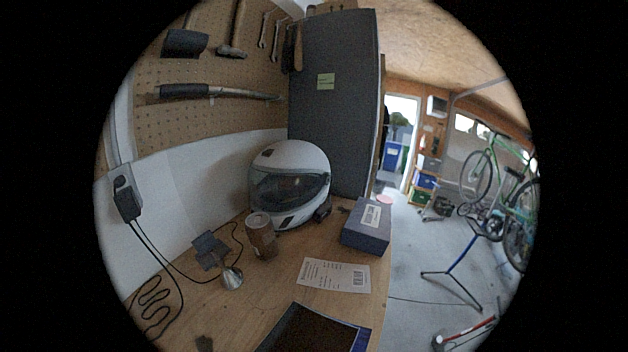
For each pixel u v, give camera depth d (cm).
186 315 12.6
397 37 68.0
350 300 22.3
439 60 73.2
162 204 20.7
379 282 25.6
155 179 18.2
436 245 132.1
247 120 38.6
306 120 56.8
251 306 19.6
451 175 198.5
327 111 51.2
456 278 75.0
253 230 25.1
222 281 21.5
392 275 106.6
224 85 26.1
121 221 9.4
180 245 26.0
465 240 127.0
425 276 97.2
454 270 91.6
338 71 41.3
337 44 35.0
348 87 43.1
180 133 20.6
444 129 174.3
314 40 36.9
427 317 59.5
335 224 45.2
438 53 62.2
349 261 31.8
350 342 13.9
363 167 54.9
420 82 157.3
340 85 44.0
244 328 15.1
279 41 33.5
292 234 40.3
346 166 58.1
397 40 73.1
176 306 13.0
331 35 33.3
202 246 26.7
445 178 208.0
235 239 35.5
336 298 22.9
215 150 33.4
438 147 195.1
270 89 42.1
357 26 27.3
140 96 7.6
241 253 31.7
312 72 45.3
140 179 14.2
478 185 164.8
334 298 22.9
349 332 15.7
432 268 103.5
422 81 150.2
